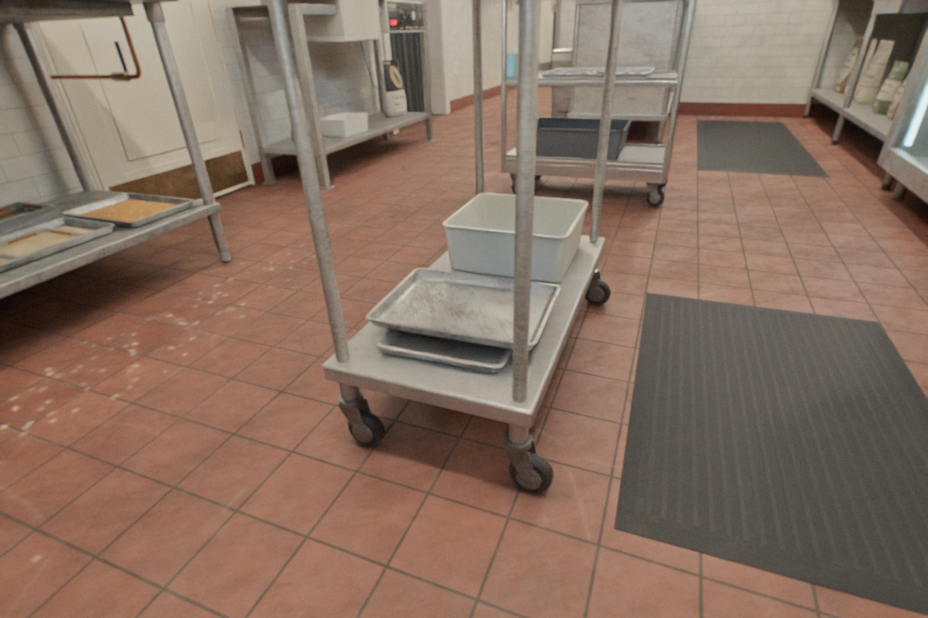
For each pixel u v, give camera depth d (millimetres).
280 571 783
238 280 1728
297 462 982
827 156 2999
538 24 550
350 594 747
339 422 1079
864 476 901
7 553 826
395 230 2115
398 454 992
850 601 715
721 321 1379
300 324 1451
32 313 1563
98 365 1299
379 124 3310
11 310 1585
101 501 913
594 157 2290
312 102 2506
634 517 841
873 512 834
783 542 792
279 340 1378
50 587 772
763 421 1032
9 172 1780
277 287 1670
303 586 760
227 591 757
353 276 1727
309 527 851
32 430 1088
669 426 1028
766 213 2153
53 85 1802
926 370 1172
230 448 1021
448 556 796
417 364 908
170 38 2253
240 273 1779
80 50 1933
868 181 2521
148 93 2199
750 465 930
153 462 994
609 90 1207
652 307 1463
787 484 891
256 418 1099
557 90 4511
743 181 2591
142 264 1879
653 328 1360
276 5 643
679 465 936
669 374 1179
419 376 876
